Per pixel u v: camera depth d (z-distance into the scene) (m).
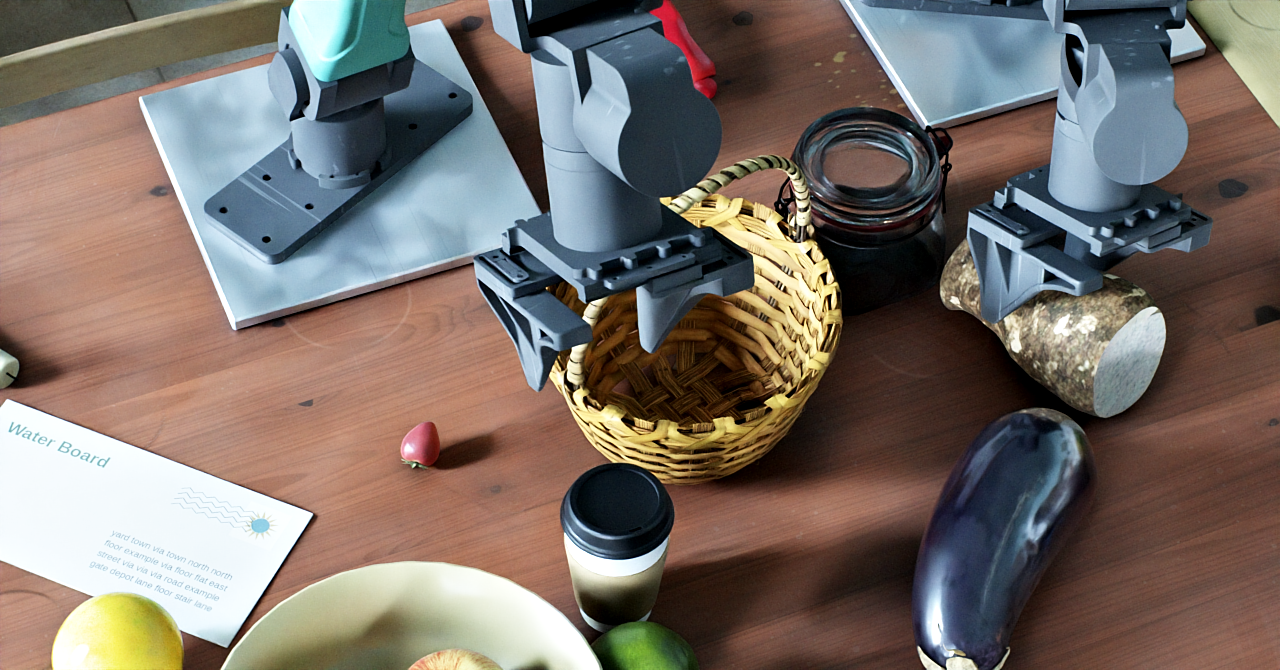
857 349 1.973
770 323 1.938
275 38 2.390
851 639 1.821
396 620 1.772
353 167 2.020
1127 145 1.763
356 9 1.840
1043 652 1.819
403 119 2.071
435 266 2.000
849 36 2.166
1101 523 1.884
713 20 2.174
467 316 1.983
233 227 2.002
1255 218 2.058
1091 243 1.843
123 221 2.031
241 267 1.992
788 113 2.114
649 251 1.558
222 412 1.925
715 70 2.117
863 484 1.899
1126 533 1.879
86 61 2.338
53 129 2.086
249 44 2.386
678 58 1.460
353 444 1.910
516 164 2.062
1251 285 2.018
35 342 1.959
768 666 1.807
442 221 2.024
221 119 2.081
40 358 1.951
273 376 1.945
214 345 1.961
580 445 1.914
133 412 1.923
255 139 2.069
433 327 1.976
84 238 2.020
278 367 1.951
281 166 2.039
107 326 1.970
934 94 2.114
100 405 1.926
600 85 1.481
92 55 2.336
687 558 1.858
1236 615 1.840
